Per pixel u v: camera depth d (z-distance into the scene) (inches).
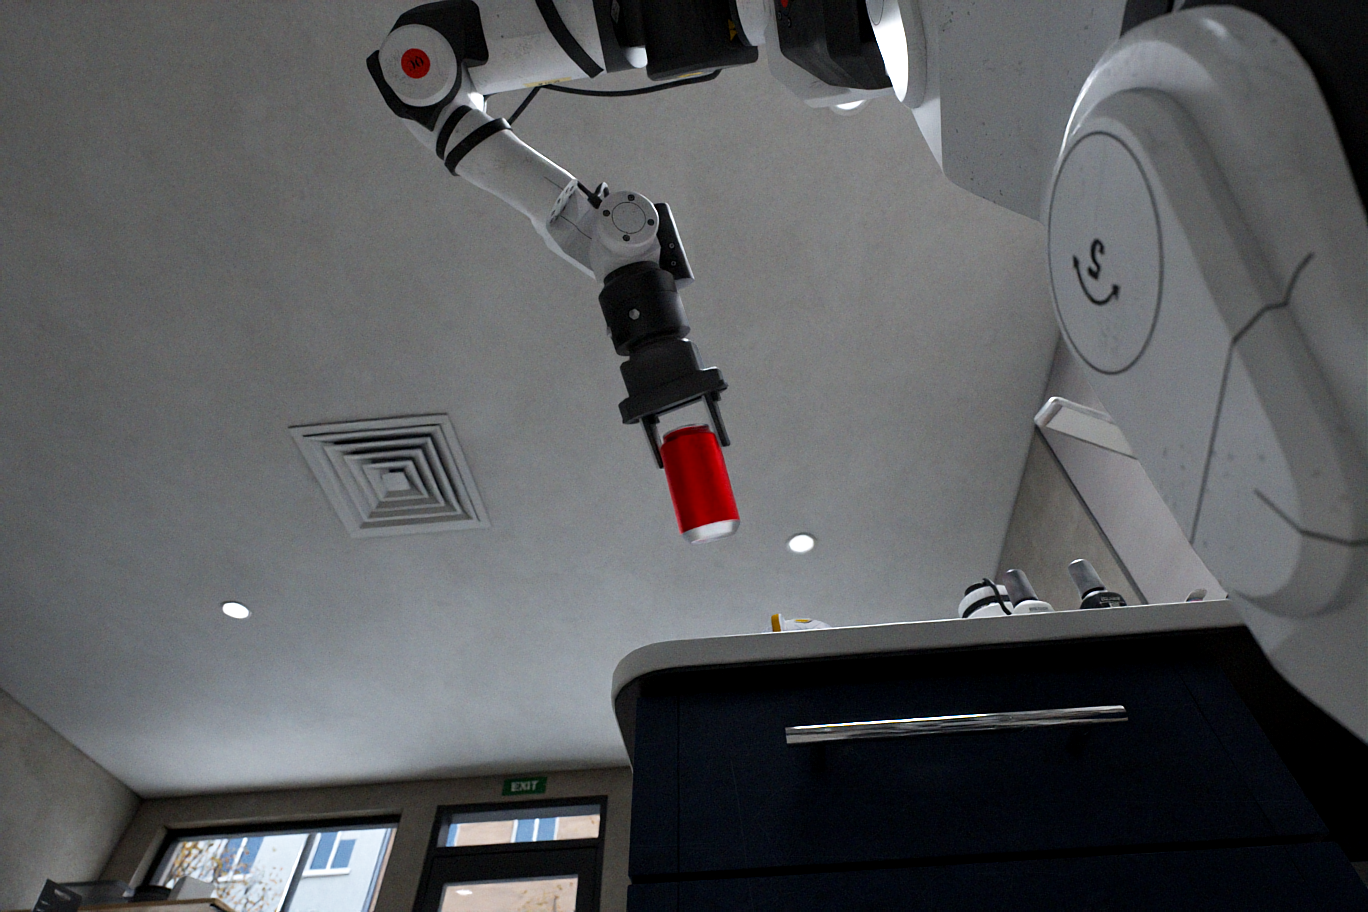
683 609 133.61
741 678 20.06
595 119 78.52
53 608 128.90
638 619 135.20
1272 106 5.64
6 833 142.99
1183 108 6.48
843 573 128.18
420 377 99.40
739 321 95.01
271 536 118.60
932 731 16.93
